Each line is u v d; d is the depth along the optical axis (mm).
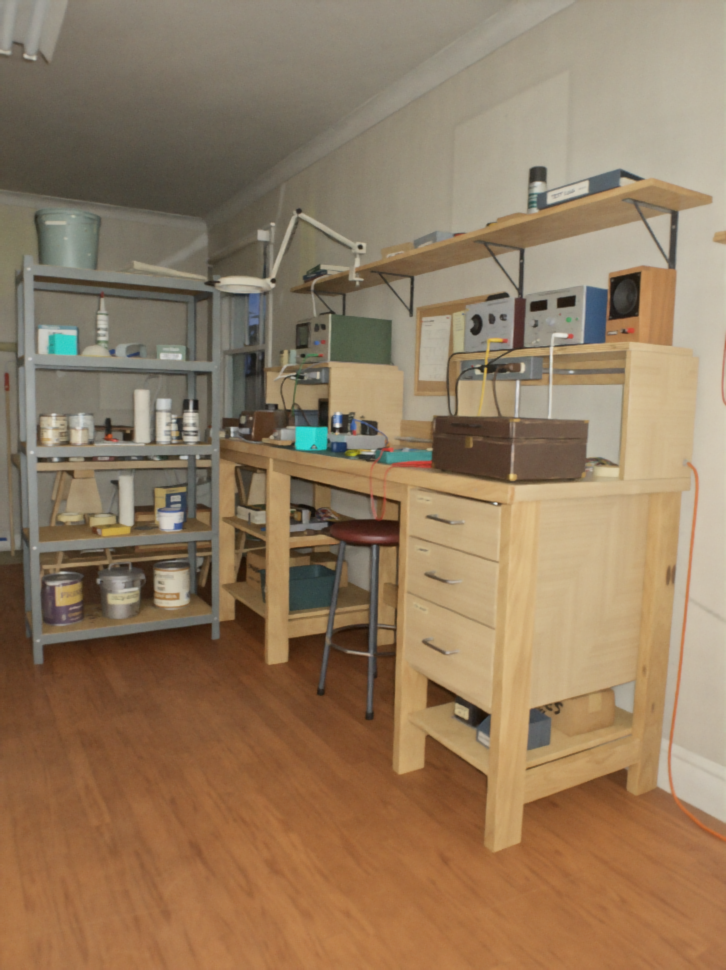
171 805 1857
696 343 1875
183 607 3250
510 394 2420
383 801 1908
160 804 1860
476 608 1717
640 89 1987
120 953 1335
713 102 1795
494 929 1431
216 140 3668
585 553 1787
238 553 3720
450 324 2784
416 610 1943
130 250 5098
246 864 1624
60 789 1911
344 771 2063
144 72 2893
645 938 1405
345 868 1620
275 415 3027
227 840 1713
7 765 2025
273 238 4281
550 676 1772
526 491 1583
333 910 1479
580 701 1905
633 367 1722
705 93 1813
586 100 2161
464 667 1765
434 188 2862
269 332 4347
